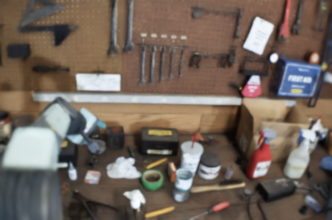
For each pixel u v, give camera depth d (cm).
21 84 111.6
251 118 114.3
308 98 146.3
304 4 115.3
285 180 101.7
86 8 101.0
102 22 105.4
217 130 145.5
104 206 87.0
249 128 119.6
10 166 26.0
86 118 63.6
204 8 109.9
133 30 109.7
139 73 120.4
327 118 158.9
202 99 130.3
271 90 135.0
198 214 88.4
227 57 123.9
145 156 118.7
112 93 122.9
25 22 95.4
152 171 104.4
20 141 29.3
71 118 52.9
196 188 99.6
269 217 88.1
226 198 97.3
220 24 114.8
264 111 134.6
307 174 114.5
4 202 20.2
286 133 113.5
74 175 96.0
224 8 111.2
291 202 96.0
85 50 110.2
